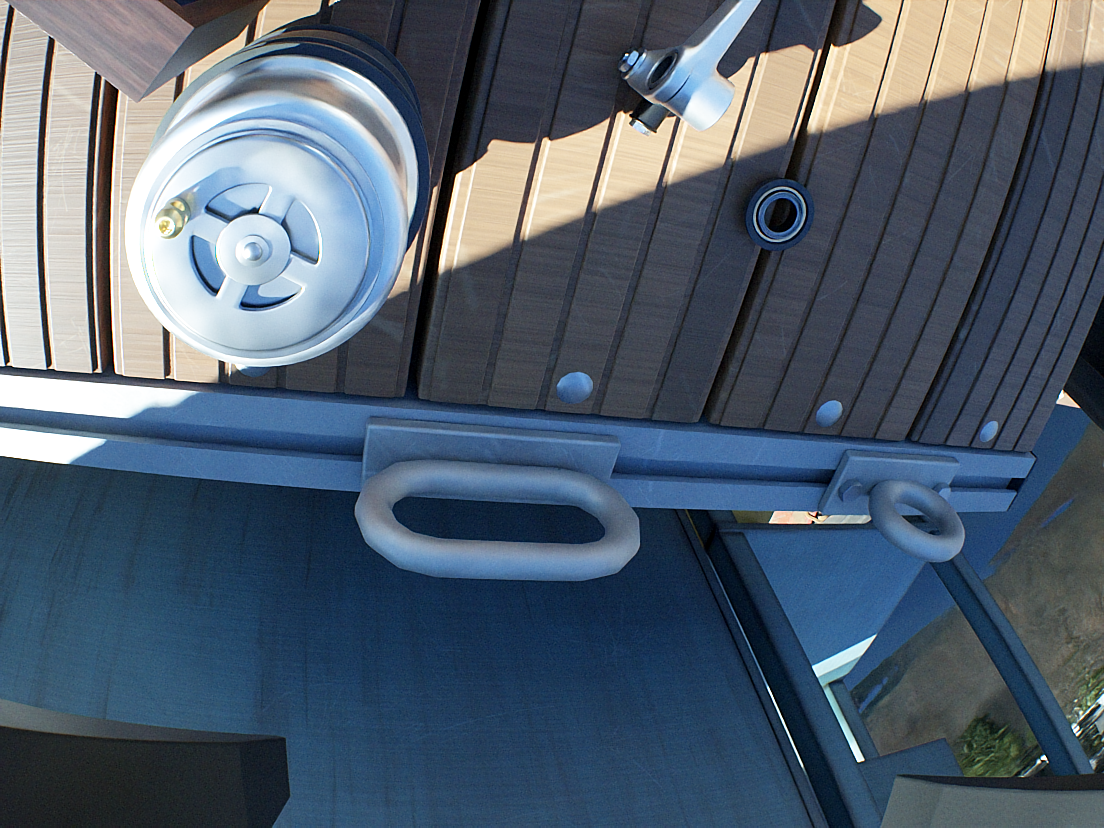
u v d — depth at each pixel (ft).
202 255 0.554
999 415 1.403
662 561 2.099
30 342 0.926
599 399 1.191
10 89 0.706
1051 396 1.414
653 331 1.130
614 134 0.952
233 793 0.245
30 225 0.829
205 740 0.235
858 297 1.170
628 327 1.119
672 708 1.660
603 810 1.390
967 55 0.931
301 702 1.450
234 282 0.564
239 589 1.660
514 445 1.165
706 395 1.226
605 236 1.029
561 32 0.853
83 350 0.958
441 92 0.873
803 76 0.931
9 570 1.445
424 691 1.561
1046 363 1.350
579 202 0.994
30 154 0.771
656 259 1.063
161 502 1.817
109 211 0.907
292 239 0.564
